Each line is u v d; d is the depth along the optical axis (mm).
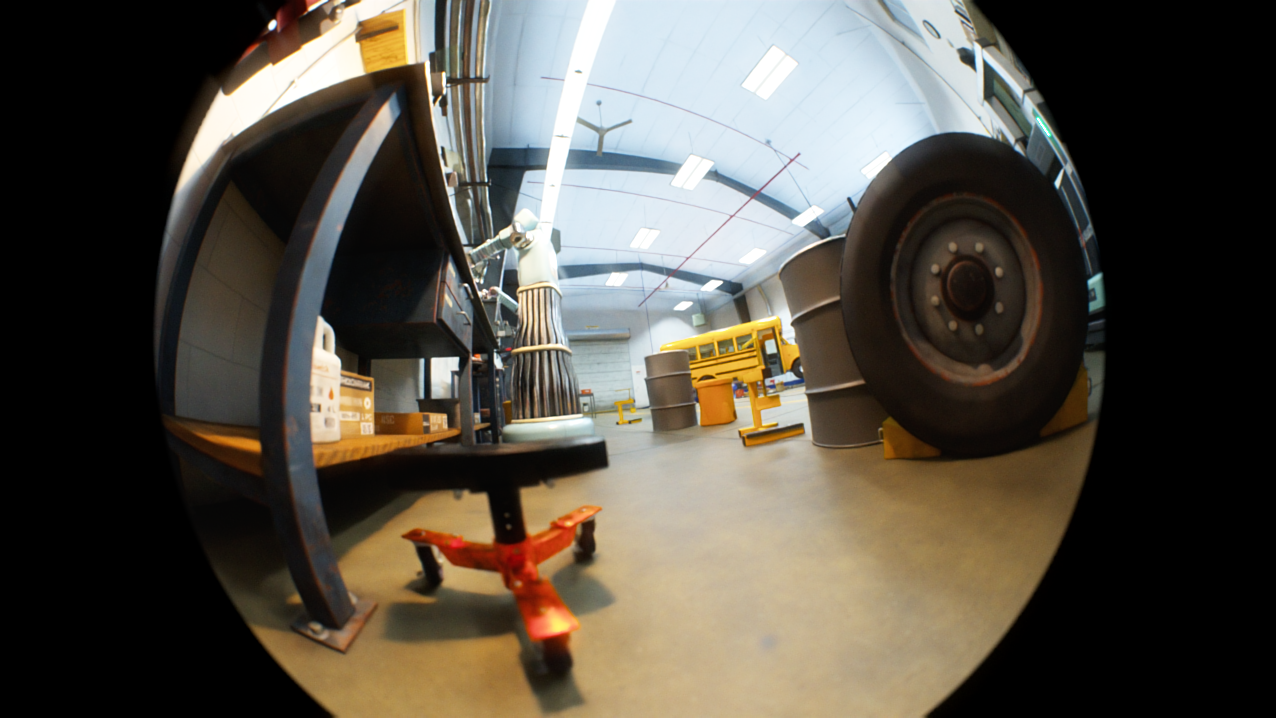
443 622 187
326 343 383
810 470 657
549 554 329
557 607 175
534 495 826
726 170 8504
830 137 6291
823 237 10351
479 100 1792
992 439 214
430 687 74
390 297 719
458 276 1003
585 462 348
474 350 2274
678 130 6651
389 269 735
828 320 833
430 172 543
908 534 212
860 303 568
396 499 639
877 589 154
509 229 1333
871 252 524
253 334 338
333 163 208
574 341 16334
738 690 102
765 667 121
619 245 12580
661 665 155
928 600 85
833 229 10624
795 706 60
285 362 151
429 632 159
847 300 609
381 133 283
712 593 271
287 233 421
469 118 1952
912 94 3411
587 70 2750
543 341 1272
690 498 677
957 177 258
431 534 297
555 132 3741
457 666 120
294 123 171
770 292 14923
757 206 10214
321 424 305
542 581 218
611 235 11606
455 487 255
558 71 4261
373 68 566
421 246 825
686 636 196
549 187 4975
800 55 3913
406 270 759
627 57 4229
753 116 6181
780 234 11982
